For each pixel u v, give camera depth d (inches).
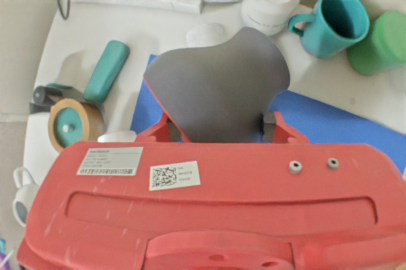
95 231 2.91
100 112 14.04
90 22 14.10
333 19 11.27
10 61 13.08
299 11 12.38
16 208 13.12
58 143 12.79
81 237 2.80
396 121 12.02
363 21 8.85
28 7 12.67
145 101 13.80
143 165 4.01
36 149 15.44
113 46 12.61
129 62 13.94
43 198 3.36
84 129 12.33
